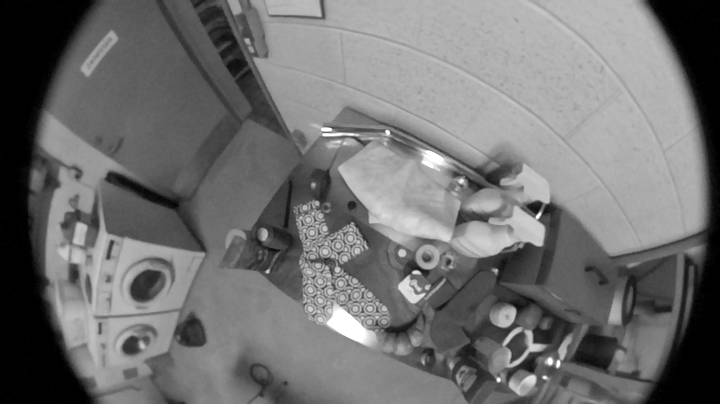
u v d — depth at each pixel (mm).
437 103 442
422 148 559
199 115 1173
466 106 398
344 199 542
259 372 1032
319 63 513
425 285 425
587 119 205
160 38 481
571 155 292
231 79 1302
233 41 1463
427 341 425
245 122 1726
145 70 522
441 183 562
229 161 1582
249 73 2006
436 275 481
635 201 185
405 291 422
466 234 402
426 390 1028
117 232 475
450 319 424
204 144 1372
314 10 324
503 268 484
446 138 532
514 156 424
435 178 566
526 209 501
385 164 551
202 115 1202
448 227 442
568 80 186
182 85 876
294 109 869
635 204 188
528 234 260
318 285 460
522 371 347
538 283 318
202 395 832
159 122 843
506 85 290
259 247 382
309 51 480
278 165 1568
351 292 451
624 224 247
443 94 408
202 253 1247
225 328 1128
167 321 931
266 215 523
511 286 429
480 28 224
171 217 1226
